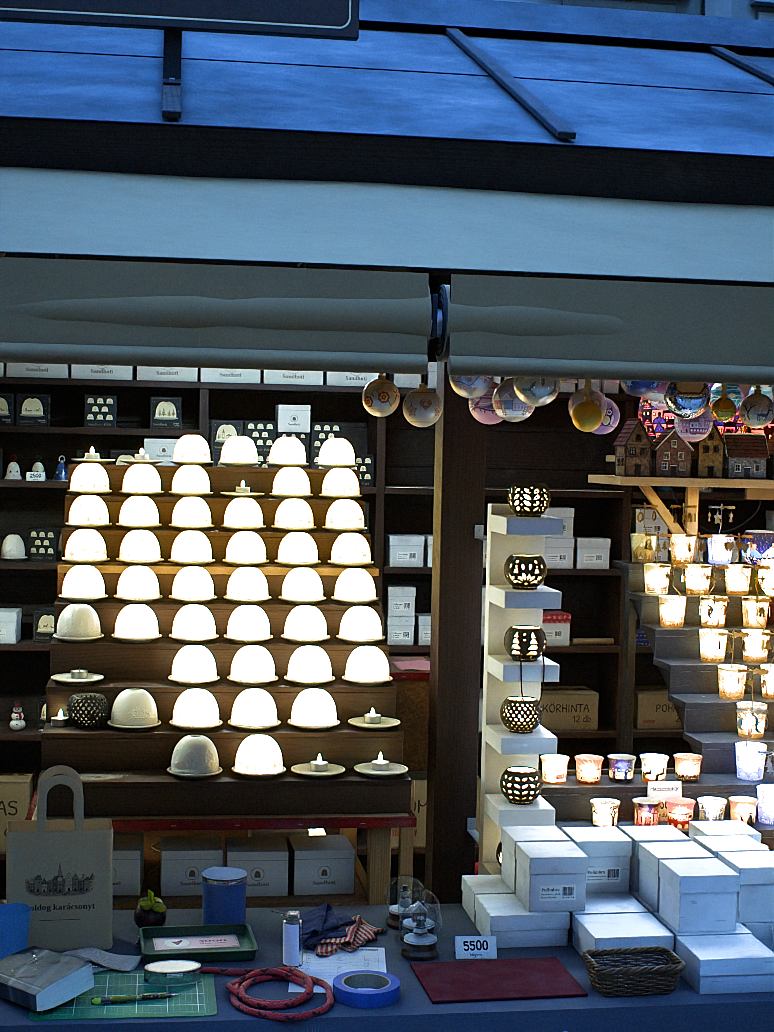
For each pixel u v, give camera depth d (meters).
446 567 3.432
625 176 2.940
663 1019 2.511
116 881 3.199
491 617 3.262
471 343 2.113
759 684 3.796
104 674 3.455
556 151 2.902
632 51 4.087
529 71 3.629
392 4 4.129
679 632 3.884
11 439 5.211
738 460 3.991
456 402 3.419
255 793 3.160
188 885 3.212
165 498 3.925
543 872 2.810
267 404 5.333
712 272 2.287
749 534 4.193
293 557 3.751
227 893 2.849
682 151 2.922
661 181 2.953
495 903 2.864
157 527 3.926
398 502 5.415
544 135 2.946
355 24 3.068
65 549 3.778
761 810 3.358
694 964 2.587
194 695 3.275
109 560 3.795
